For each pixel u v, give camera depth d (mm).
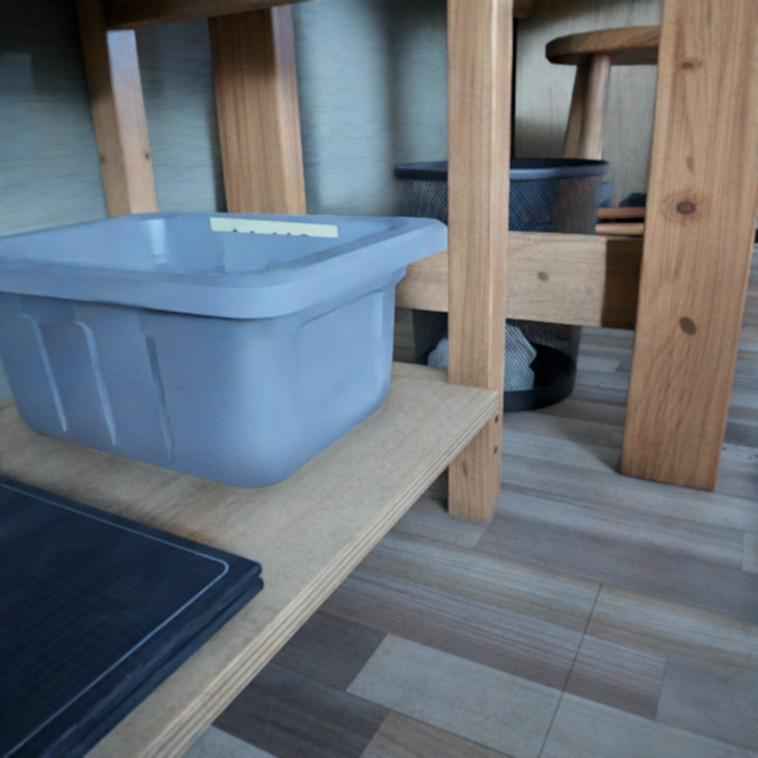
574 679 426
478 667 440
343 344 450
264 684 433
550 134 1640
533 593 508
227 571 296
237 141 755
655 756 370
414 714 406
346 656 454
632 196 1429
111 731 244
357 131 1141
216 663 276
